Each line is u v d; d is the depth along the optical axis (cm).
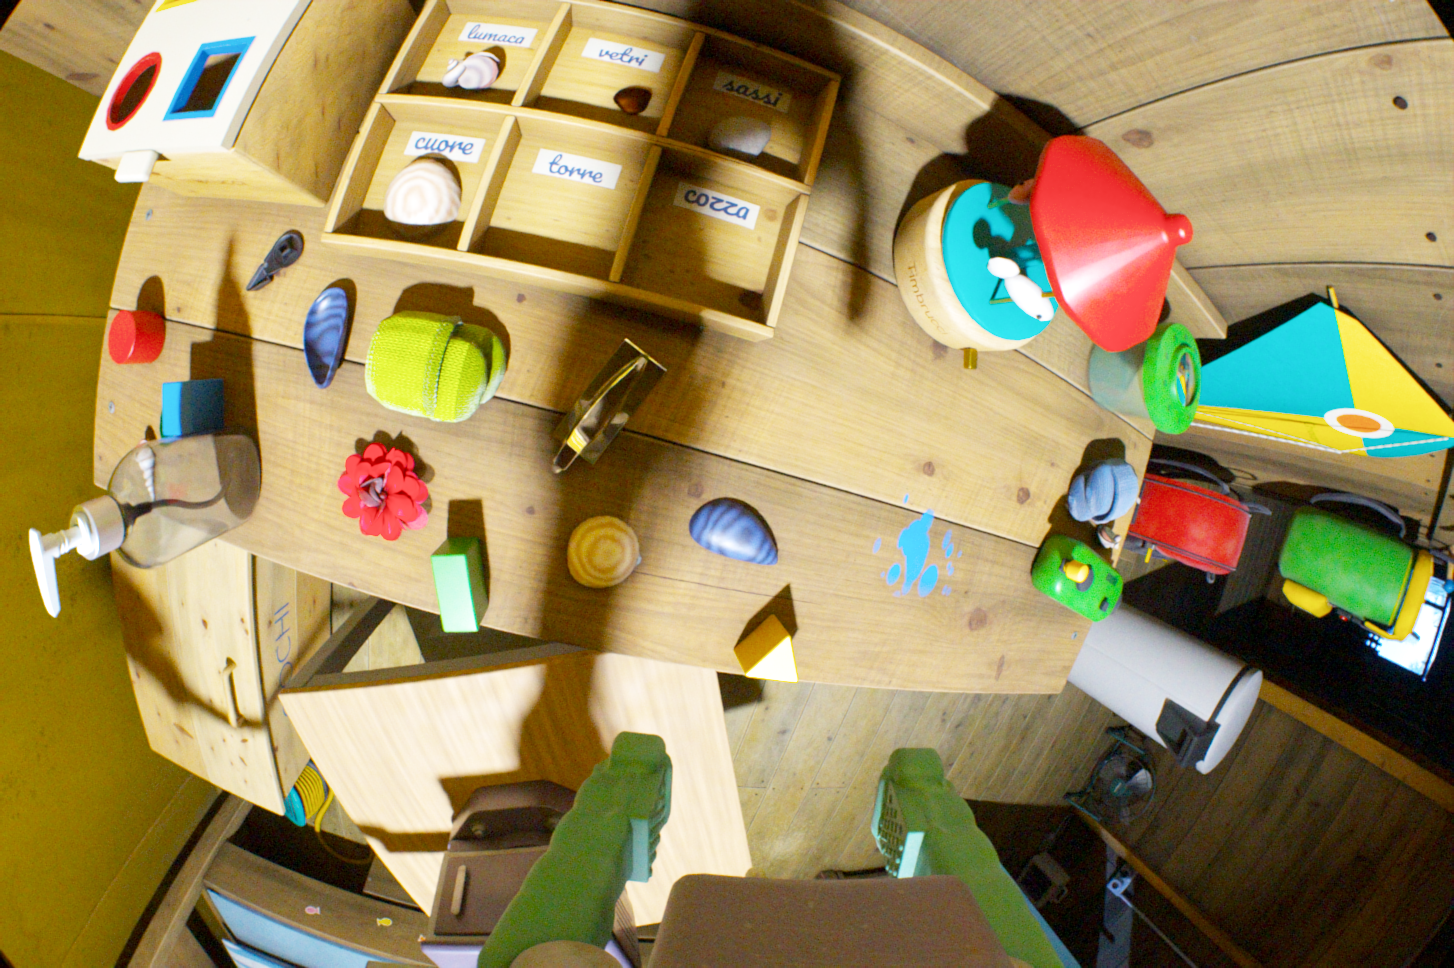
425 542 28.0
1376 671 240.2
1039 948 5.2
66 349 31.7
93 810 31.9
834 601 35.1
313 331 23.2
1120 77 16.3
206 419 20.8
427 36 19.1
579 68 23.2
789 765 130.8
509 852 44.7
